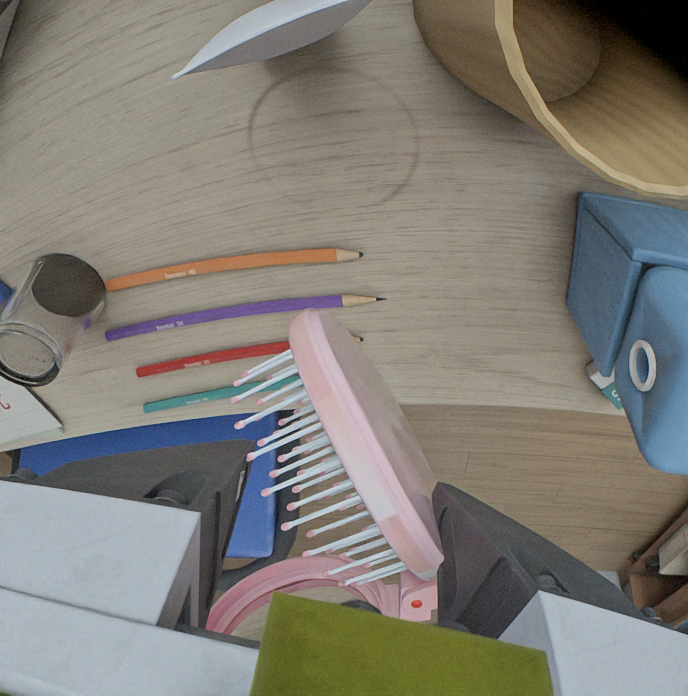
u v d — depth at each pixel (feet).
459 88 0.260
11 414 1.136
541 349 0.615
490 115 0.278
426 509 0.334
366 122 0.356
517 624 0.193
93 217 0.579
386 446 0.292
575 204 0.338
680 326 0.228
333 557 0.637
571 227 0.376
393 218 0.492
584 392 0.657
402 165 0.403
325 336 0.289
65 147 0.449
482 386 0.756
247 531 1.346
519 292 0.529
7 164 0.471
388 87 0.295
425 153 0.373
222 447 0.350
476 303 0.585
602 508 4.041
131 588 0.176
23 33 0.251
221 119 0.395
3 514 0.204
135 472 0.266
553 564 0.226
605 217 0.282
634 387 0.354
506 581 0.217
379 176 0.432
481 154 0.340
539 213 0.384
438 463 4.324
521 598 0.194
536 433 3.435
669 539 3.604
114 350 0.893
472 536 0.271
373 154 0.401
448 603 0.300
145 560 0.185
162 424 1.483
